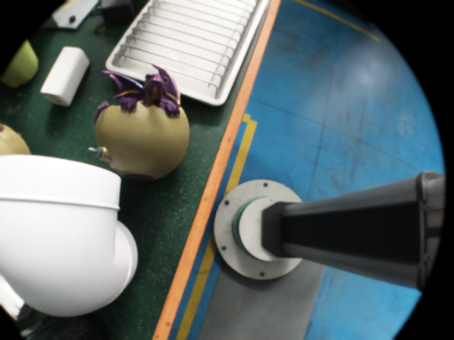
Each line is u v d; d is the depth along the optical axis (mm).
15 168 112
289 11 1288
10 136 184
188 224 241
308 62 1215
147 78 165
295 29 1259
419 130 1203
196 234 240
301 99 1164
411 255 299
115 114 163
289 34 1246
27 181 113
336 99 1183
